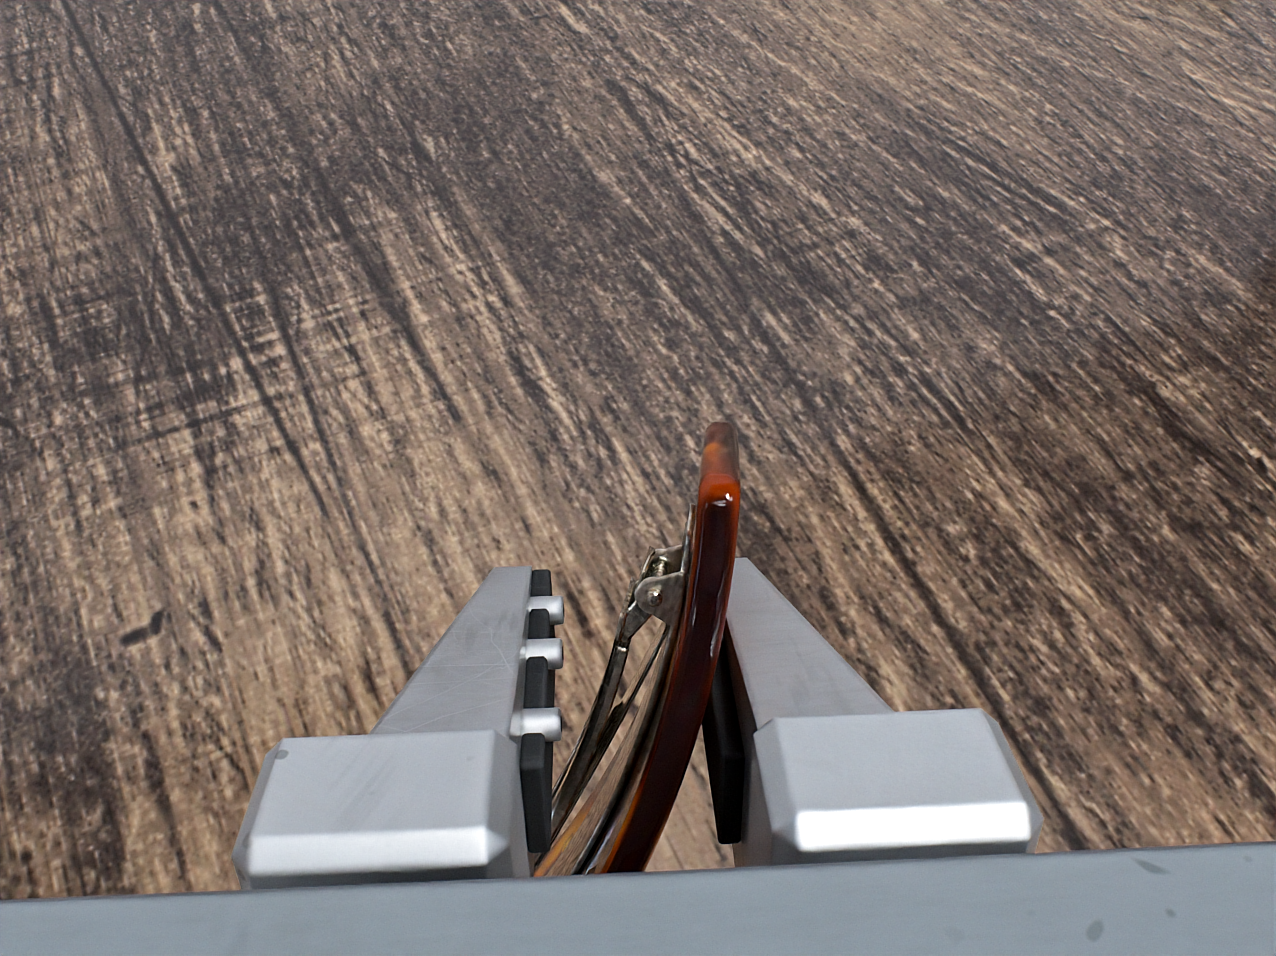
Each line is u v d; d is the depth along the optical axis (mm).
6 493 254
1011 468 271
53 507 252
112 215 307
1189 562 258
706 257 308
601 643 239
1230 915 56
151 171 317
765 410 278
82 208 308
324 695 230
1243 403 286
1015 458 273
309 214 310
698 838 217
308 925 57
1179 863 59
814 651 94
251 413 270
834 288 303
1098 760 229
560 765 224
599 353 286
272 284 295
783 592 248
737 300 299
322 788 71
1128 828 221
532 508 258
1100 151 342
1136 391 287
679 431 273
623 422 274
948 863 60
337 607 241
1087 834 220
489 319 291
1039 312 301
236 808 216
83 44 349
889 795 70
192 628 237
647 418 275
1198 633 247
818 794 70
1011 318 300
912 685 237
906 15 378
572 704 231
